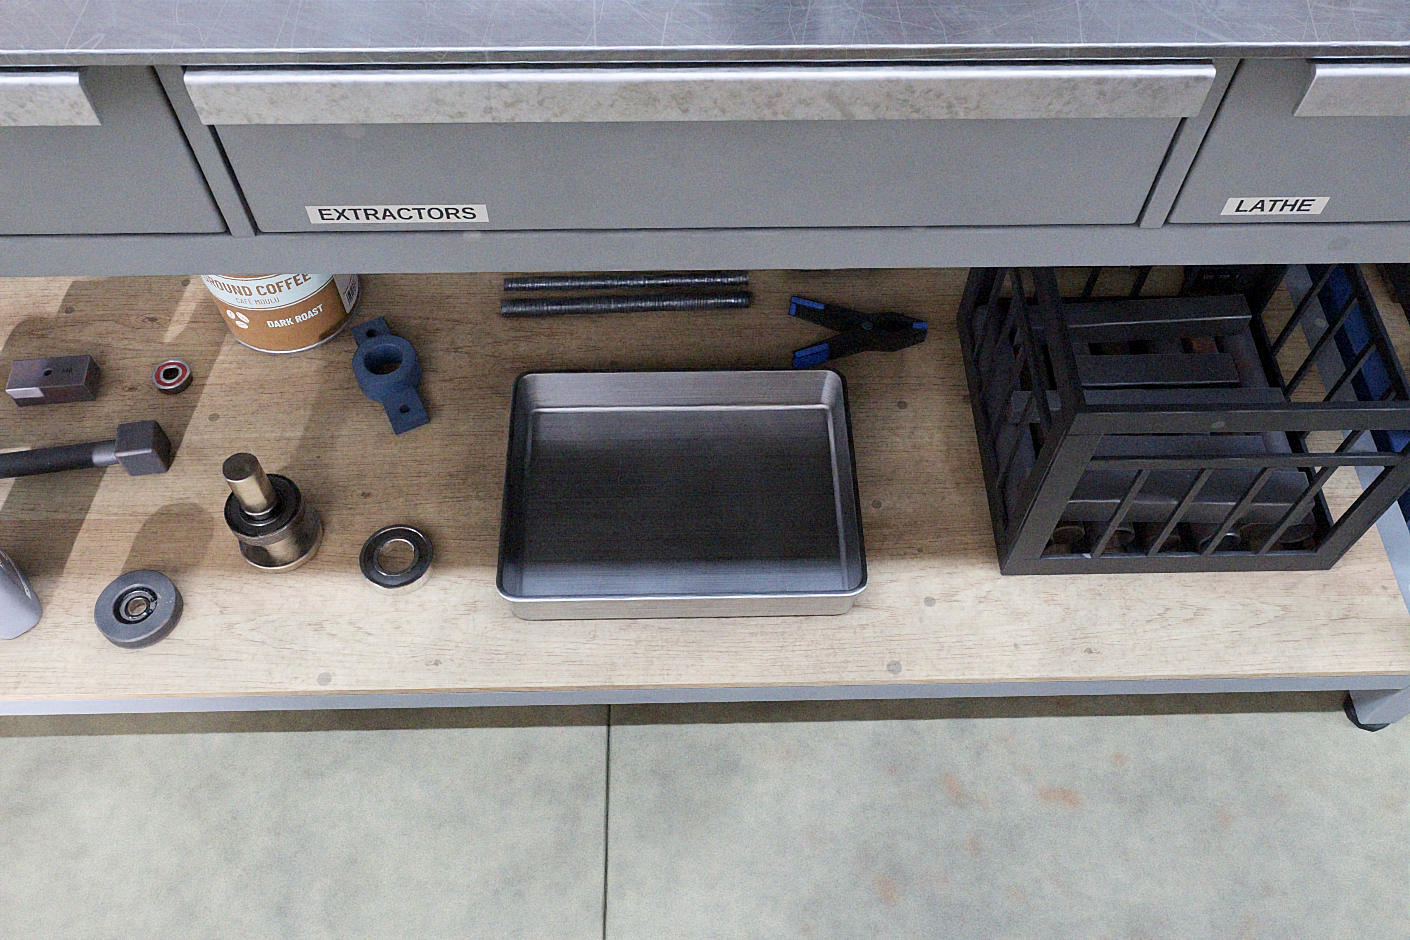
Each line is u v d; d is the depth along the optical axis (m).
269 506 1.125
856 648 1.142
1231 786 1.237
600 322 1.353
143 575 1.152
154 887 1.170
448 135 0.556
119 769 1.232
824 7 0.496
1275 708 1.283
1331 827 1.215
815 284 1.388
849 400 1.299
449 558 1.189
